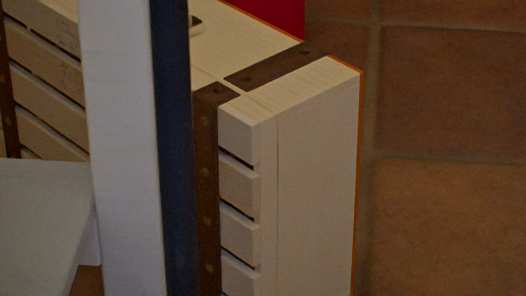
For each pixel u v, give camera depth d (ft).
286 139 2.649
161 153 0.698
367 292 3.116
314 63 2.766
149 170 2.111
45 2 3.031
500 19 4.326
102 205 2.161
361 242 3.305
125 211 2.163
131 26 1.963
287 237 2.794
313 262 2.905
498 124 3.754
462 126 3.746
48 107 3.213
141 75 2.010
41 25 3.076
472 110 3.821
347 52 4.126
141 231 2.184
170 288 0.751
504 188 3.473
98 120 2.065
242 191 2.670
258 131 2.575
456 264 3.193
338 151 2.793
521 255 3.219
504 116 3.792
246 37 2.868
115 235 2.194
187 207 0.717
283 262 2.823
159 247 2.201
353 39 4.201
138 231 2.184
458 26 4.318
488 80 3.973
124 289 2.261
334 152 2.785
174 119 0.682
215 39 2.861
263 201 2.682
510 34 4.235
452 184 3.492
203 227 2.836
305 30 4.254
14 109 3.368
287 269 2.845
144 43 1.978
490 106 3.840
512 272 3.161
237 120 2.583
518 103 3.855
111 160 2.107
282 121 2.615
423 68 4.037
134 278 2.244
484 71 4.021
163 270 2.237
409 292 3.103
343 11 4.370
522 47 4.158
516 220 3.347
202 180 2.762
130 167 2.111
